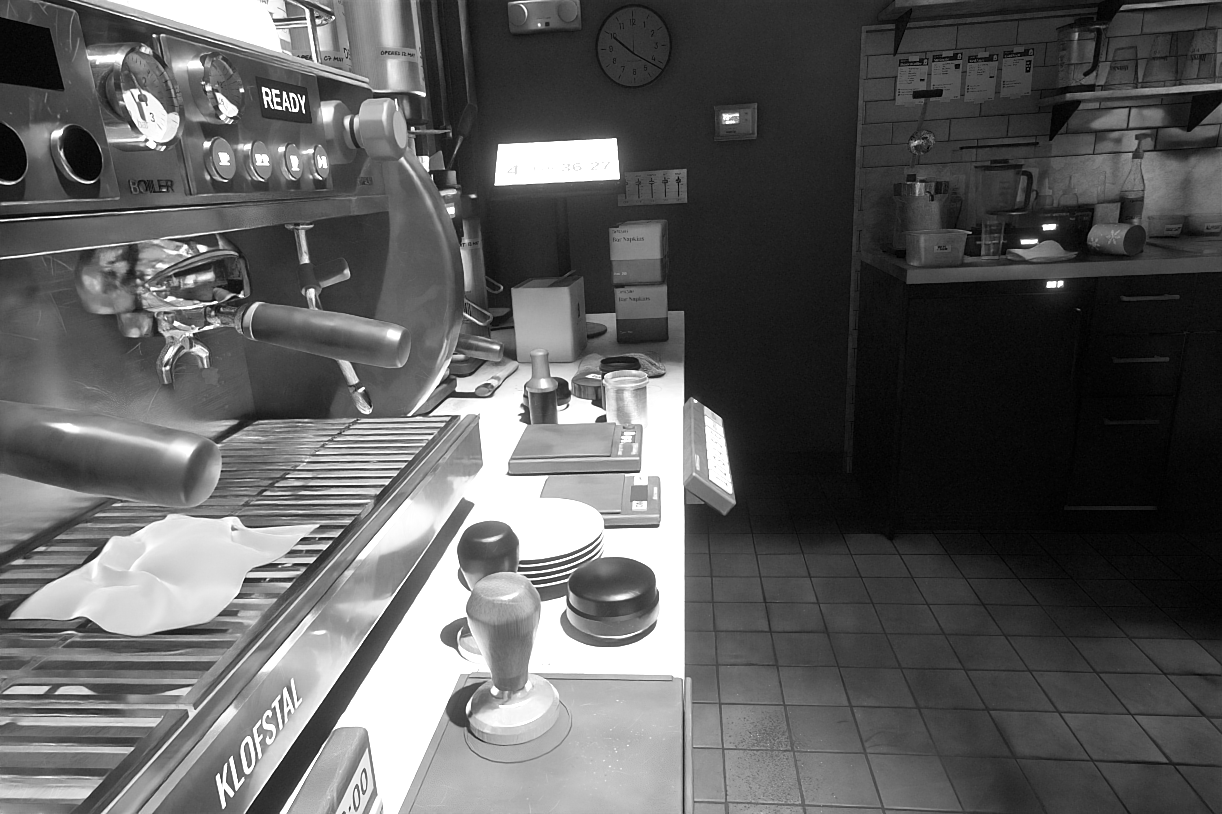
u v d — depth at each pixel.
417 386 0.771
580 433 0.946
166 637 0.409
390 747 0.468
